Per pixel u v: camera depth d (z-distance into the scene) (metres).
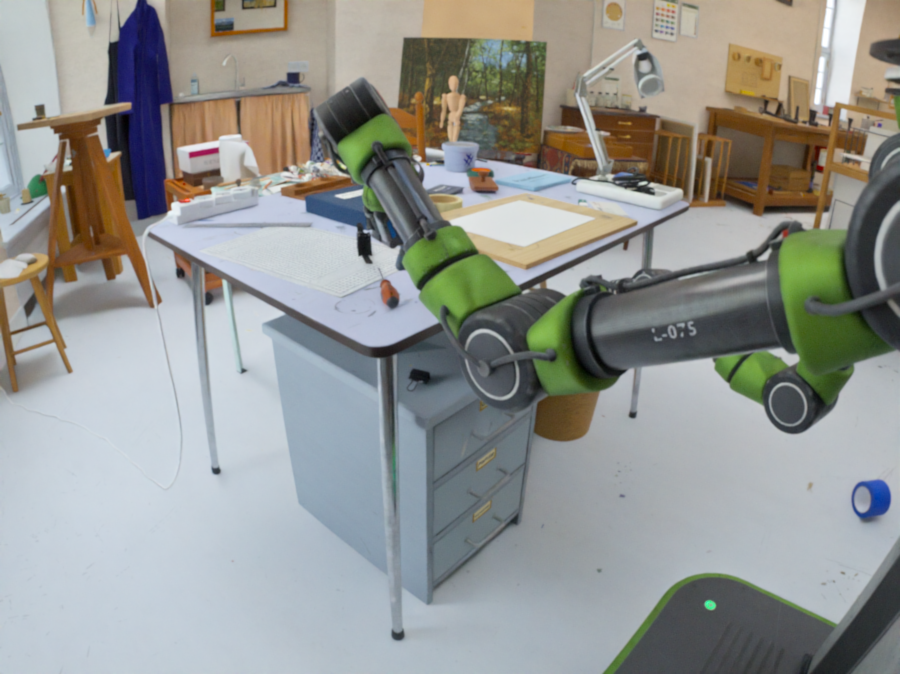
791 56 5.020
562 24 4.023
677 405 1.921
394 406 0.879
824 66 5.759
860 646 0.528
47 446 1.522
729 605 0.870
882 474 1.521
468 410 1.033
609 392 1.993
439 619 1.138
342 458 1.179
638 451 1.689
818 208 3.313
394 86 3.787
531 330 0.477
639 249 3.494
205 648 0.999
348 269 0.950
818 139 4.543
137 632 0.999
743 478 1.558
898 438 1.691
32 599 1.016
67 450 1.521
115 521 1.291
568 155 3.107
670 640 0.815
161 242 1.125
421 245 0.567
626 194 1.457
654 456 1.666
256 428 1.729
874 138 2.962
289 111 3.501
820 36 5.062
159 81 3.050
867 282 0.253
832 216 3.294
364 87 0.603
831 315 0.270
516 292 0.565
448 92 3.384
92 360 2.033
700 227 4.082
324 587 1.198
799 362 0.734
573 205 1.367
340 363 1.046
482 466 1.144
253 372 2.031
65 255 2.318
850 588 1.133
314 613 1.128
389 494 0.935
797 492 1.483
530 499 1.498
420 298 0.583
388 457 0.908
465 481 1.112
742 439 1.735
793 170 5.318
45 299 1.946
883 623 0.493
